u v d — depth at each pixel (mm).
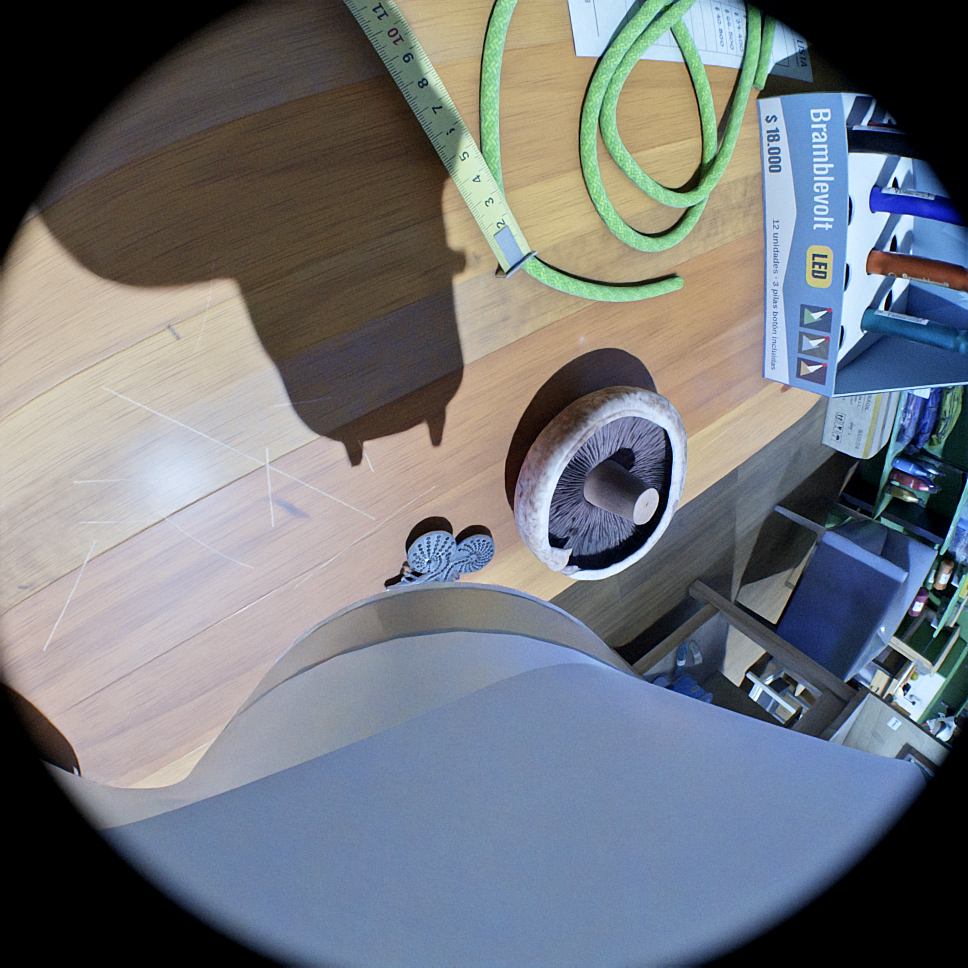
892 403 2197
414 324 199
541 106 186
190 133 134
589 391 264
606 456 254
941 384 276
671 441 256
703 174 237
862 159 245
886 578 1981
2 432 136
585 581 1858
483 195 184
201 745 228
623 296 239
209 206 146
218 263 154
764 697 3312
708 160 233
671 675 2183
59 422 146
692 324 284
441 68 162
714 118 222
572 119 195
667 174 231
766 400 361
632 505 235
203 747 229
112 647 185
